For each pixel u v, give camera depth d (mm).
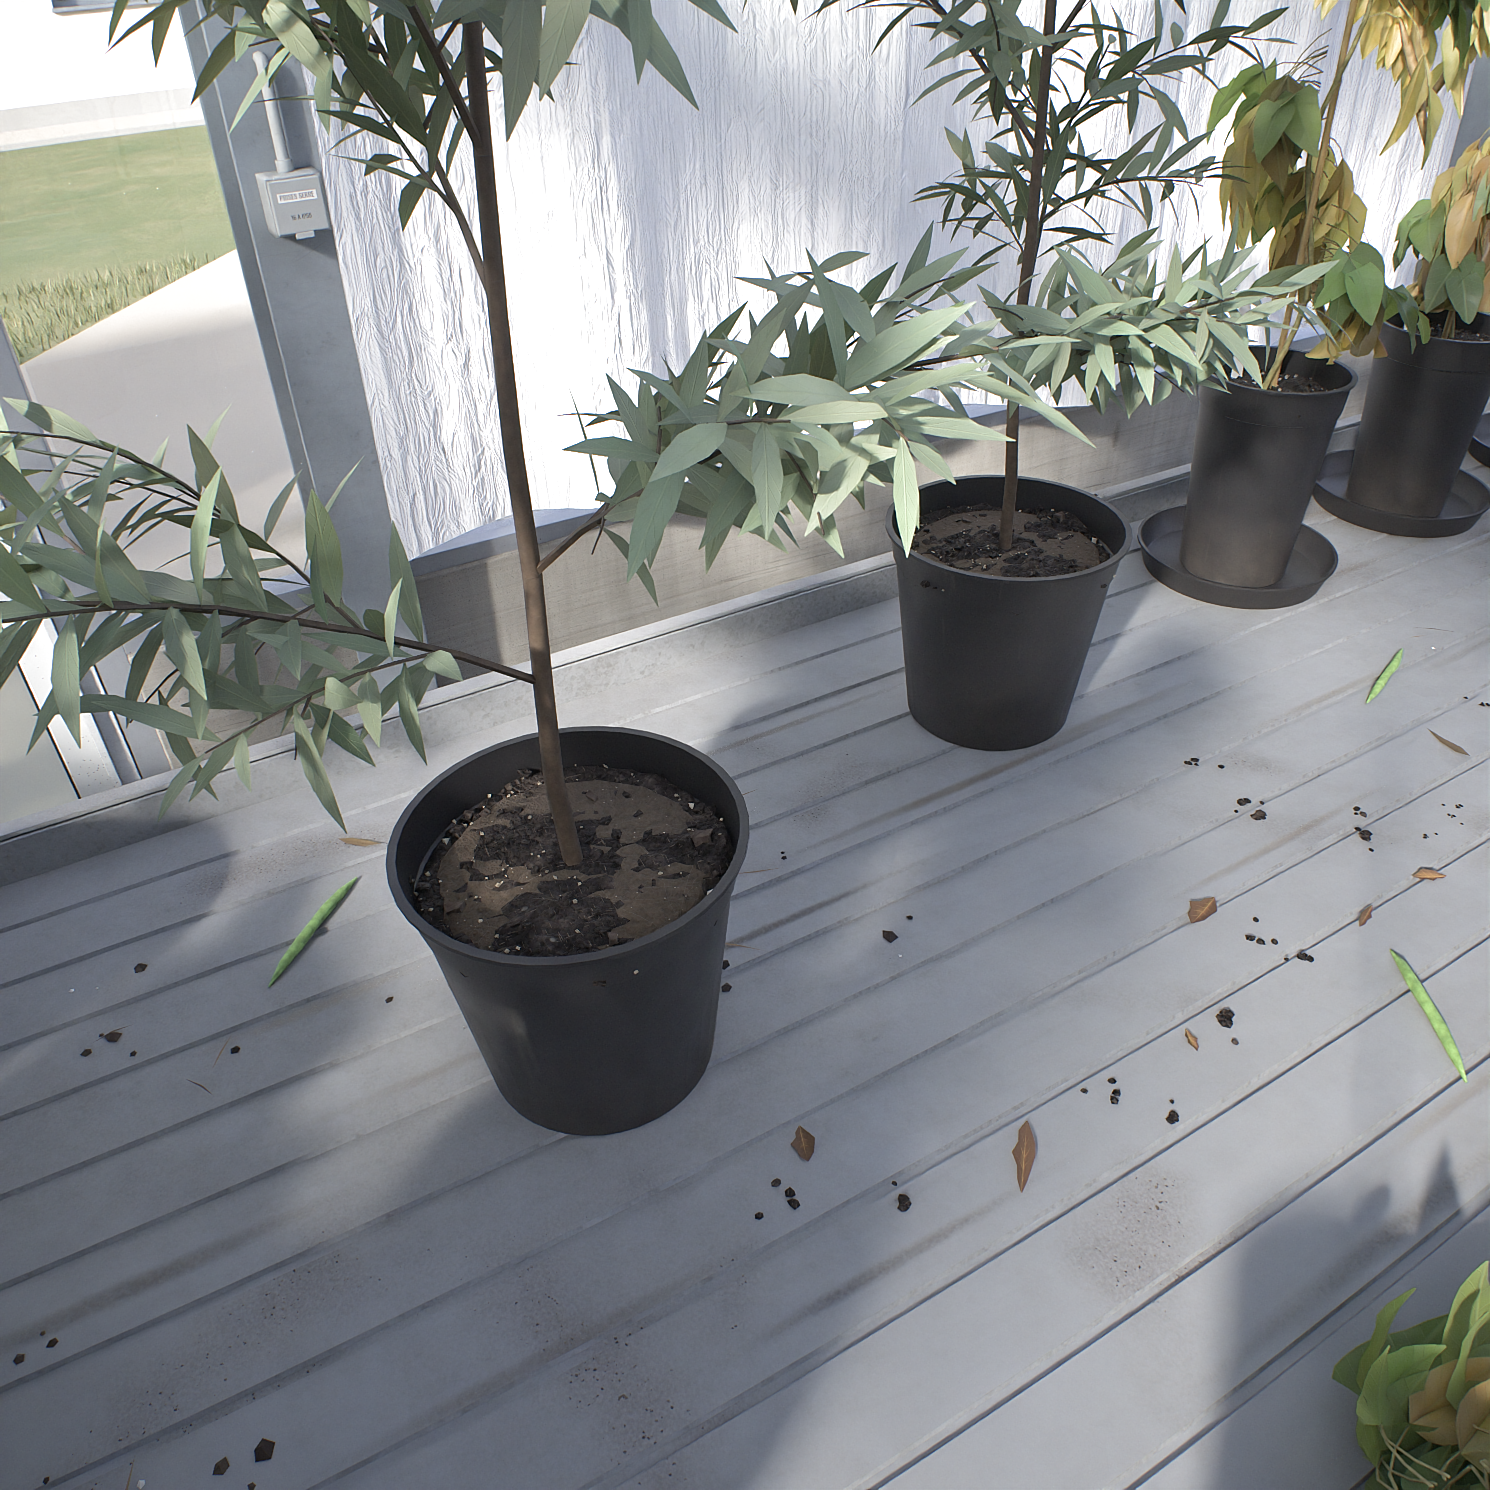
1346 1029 765
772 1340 604
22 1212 671
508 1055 664
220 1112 735
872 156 1780
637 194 1641
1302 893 868
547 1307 622
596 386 1750
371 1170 694
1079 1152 692
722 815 706
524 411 1774
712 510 433
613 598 2210
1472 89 2775
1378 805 950
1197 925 845
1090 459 2689
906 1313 616
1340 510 1390
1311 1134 695
